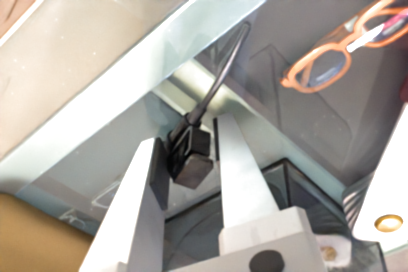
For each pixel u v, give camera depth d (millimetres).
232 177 141
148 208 153
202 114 180
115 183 519
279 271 87
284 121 451
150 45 183
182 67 455
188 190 554
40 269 221
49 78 194
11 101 203
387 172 189
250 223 113
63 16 175
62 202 540
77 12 174
